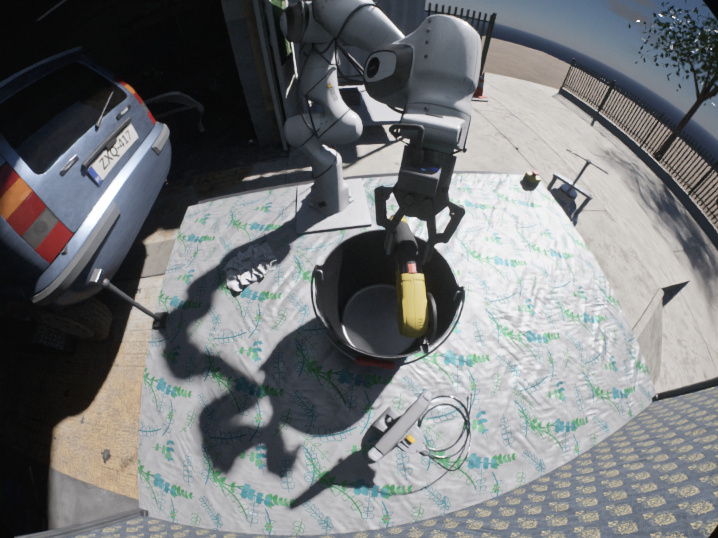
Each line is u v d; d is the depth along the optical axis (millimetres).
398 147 2651
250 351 692
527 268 846
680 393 424
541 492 388
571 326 714
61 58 541
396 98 306
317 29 425
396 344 704
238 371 658
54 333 1077
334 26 339
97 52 2322
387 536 392
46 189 582
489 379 642
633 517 158
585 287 796
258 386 638
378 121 2572
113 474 907
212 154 2728
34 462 748
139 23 2393
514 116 3481
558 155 2844
